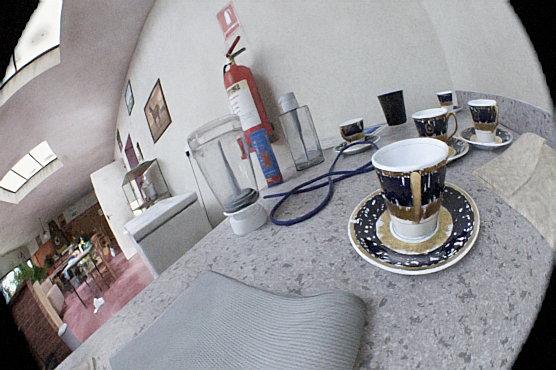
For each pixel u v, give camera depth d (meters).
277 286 0.139
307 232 0.194
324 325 0.073
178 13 0.897
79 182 3.958
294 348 0.070
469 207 0.084
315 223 0.204
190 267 0.214
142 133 1.977
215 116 1.104
